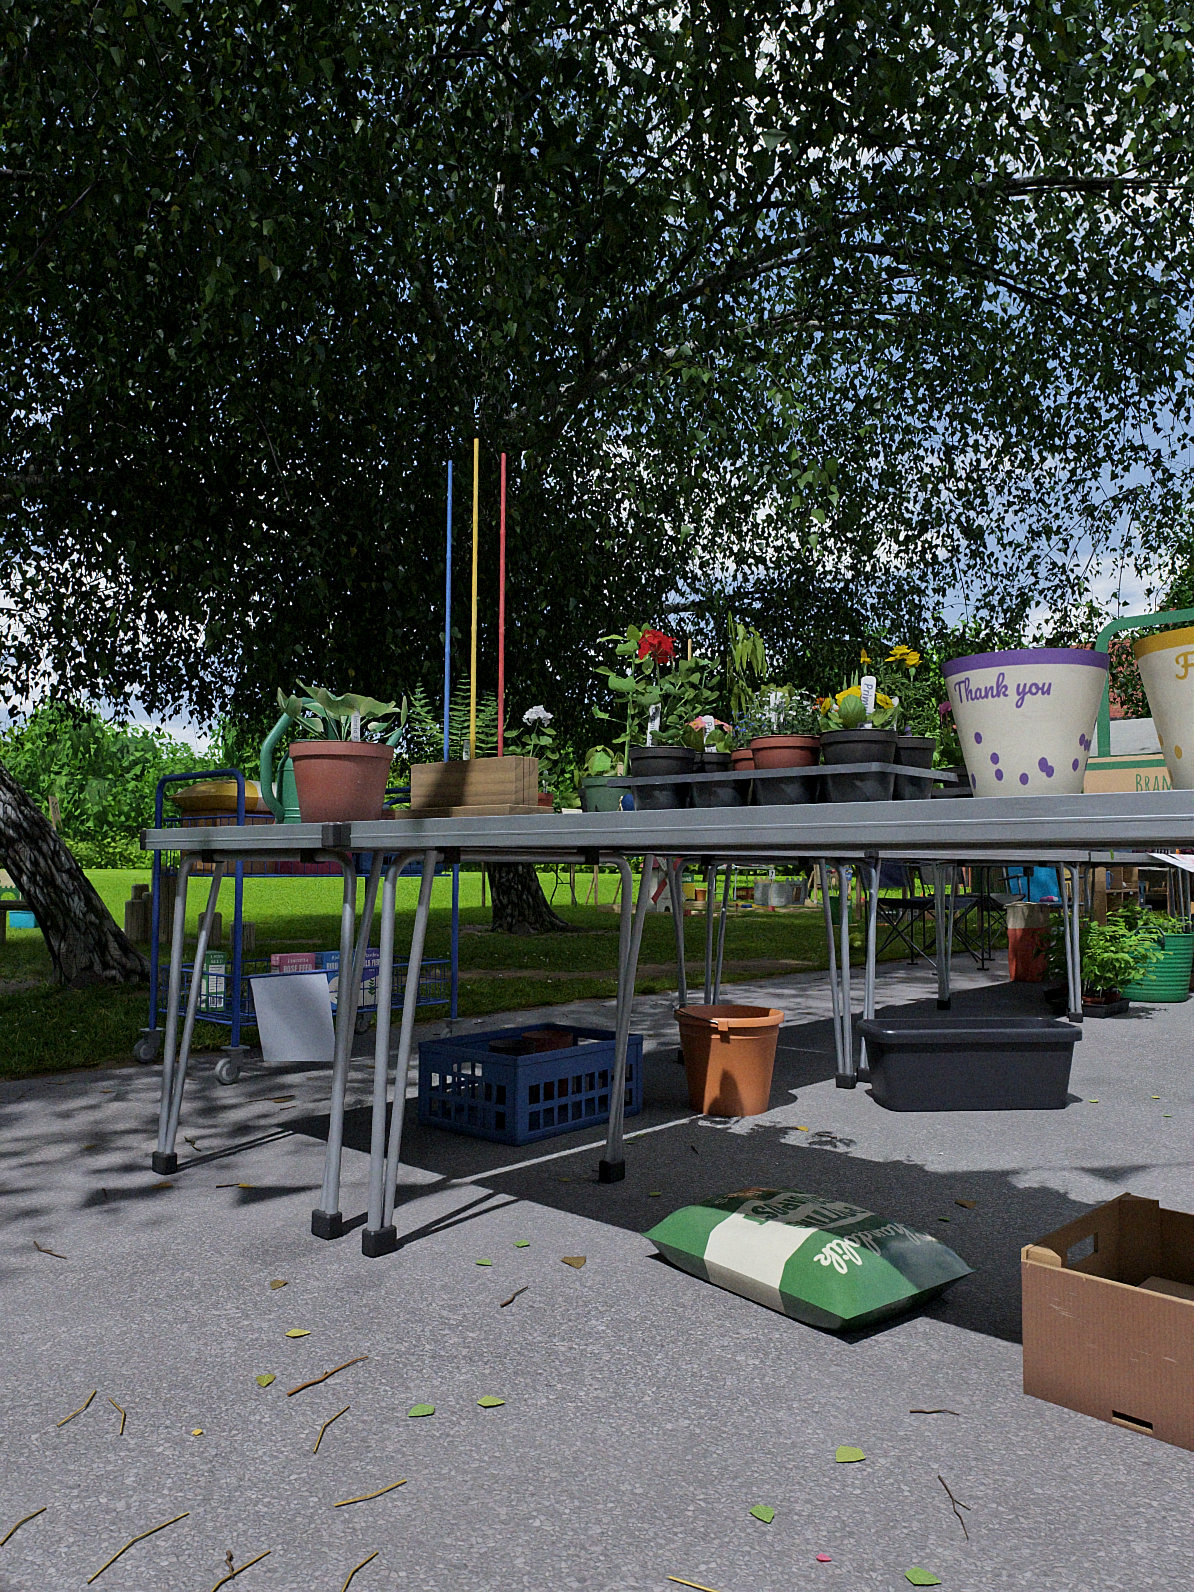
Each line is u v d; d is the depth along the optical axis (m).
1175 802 0.995
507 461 5.599
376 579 6.147
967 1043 2.884
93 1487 1.129
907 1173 2.300
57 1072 3.355
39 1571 0.994
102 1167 2.315
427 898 1.789
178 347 4.391
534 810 1.690
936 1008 4.985
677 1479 1.149
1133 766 1.440
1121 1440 1.231
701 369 3.769
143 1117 2.771
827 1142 2.555
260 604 5.013
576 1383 1.360
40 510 4.471
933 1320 1.555
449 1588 0.974
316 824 1.895
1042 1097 2.905
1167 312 7.170
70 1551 1.023
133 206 4.383
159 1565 1.004
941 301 7.815
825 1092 3.120
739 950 8.348
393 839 1.747
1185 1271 1.525
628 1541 1.043
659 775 1.457
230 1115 2.798
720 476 6.115
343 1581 0.983
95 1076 3.300
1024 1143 2.554
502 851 1.998
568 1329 1.518
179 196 3.399
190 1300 1.613
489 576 6.079
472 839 1.623
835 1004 3.176
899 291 9.960
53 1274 1.712
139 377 4.600
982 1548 1.035
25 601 4.246
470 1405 1.304
